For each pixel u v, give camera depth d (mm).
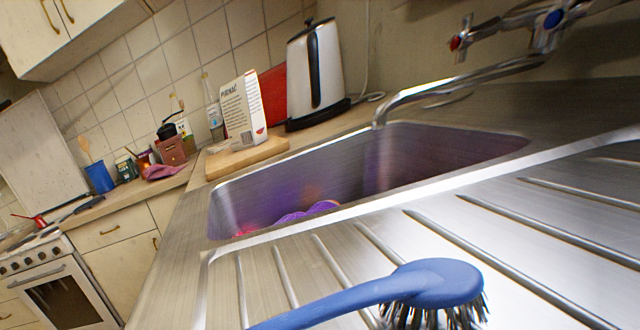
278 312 235
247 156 694
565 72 366
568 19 269
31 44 1066
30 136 1493
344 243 277
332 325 202
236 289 288
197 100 1340
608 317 138
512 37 420
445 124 403
